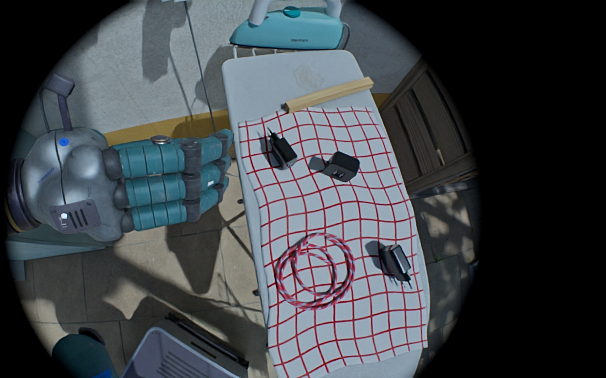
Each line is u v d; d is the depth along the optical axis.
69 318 1.170
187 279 1.212
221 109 0.873
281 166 0.400
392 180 0.402
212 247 1.245
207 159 0.244
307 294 0.365
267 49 0.485
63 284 1.211
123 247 1.251
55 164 0.180
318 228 0.387
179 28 0.500
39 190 0.177
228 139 0.265
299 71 0.455
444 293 1.161
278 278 0.365
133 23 0.451
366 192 0.398
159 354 0.878
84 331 0.098
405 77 0.773
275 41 0.465
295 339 0.351
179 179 0.237
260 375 1.105
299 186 0.402
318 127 0.426
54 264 1.235
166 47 0.549
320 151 0.415
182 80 0.684
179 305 1.185
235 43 0.484
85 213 0.185
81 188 0.175
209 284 1.205
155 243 1.254
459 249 1.211
